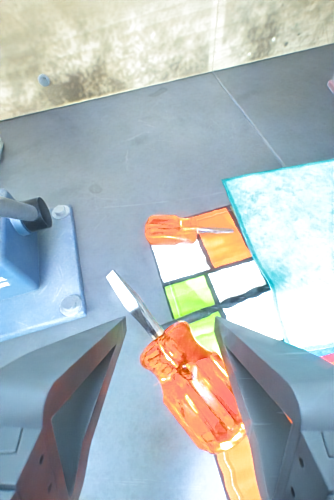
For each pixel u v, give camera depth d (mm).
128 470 213
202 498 201
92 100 486
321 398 64
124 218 342
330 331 249
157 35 428
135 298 133
